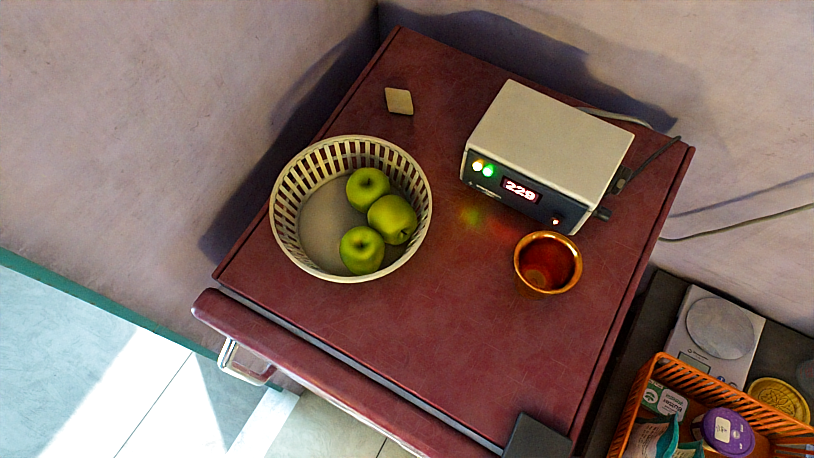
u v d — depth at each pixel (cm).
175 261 81.5
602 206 72.7
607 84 91.2
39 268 68.6
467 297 74.3
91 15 51.0
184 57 63.5
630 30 80.5
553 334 72.3
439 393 69.3
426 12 98.3
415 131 85.4
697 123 88.9
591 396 69.2
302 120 97.0
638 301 140.4
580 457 123.8
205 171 77.5
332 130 85.5
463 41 99.6
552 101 73.9
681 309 124.5
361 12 98.6
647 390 116.7
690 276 128.1
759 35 72.4
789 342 123.9
